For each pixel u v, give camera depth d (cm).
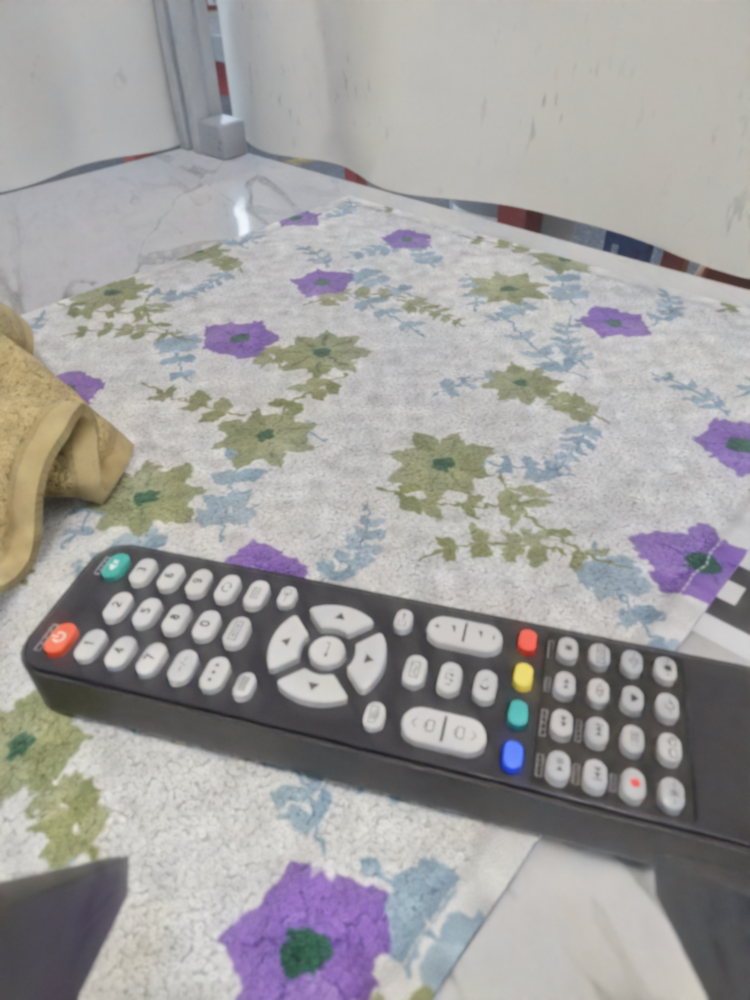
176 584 19.8
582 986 14.7
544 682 17.3
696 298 37.7
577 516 24.9
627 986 14.7
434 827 16.8
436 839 16.6
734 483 26.1
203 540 24.3
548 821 15.6
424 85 47.8
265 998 14.3
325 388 31.6
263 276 41.0
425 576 22.9
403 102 49.2
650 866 16.5
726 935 8.9
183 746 18.5
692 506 25.2
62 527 25.0
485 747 16.4
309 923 15.3
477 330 35.5
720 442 28.1
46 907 8.8
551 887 16.1
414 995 14.3
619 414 29.7
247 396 31.3
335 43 52.9
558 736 16.1
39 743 18.6
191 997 14.3
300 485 26.5
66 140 57.7
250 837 16.7
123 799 17.4
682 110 39.7
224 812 17.1
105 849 16.6
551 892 16.1
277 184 55.0
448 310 37.3
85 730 18.9
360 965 14.7
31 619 21.8
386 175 53.0
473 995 14.6
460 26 45.0
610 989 14.7
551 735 16.3
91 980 14.6
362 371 32.7
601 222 46.7
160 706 17.1
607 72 41.9
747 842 14.3
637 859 15.6
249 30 56.2
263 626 18.7
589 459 27.4
